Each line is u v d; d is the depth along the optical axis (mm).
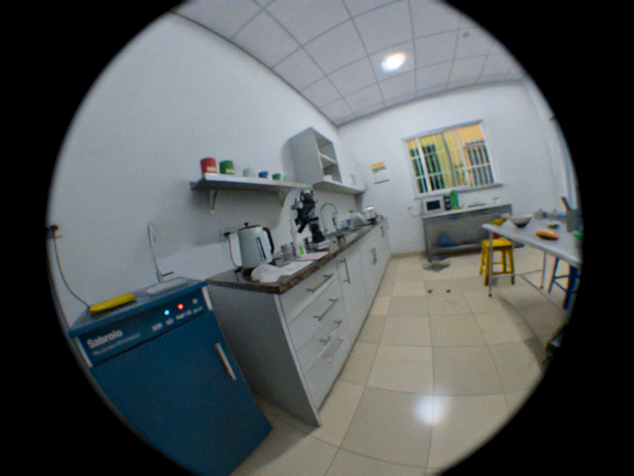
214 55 906
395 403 649
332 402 754
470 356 734
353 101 2455
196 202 844
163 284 504
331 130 2945
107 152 441
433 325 1155
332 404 741
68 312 262
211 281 779
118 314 272
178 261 726
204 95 876
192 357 419
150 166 627
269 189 1300
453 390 584
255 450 486
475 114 1949
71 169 304
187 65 732
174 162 737
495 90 1603
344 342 943
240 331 729
